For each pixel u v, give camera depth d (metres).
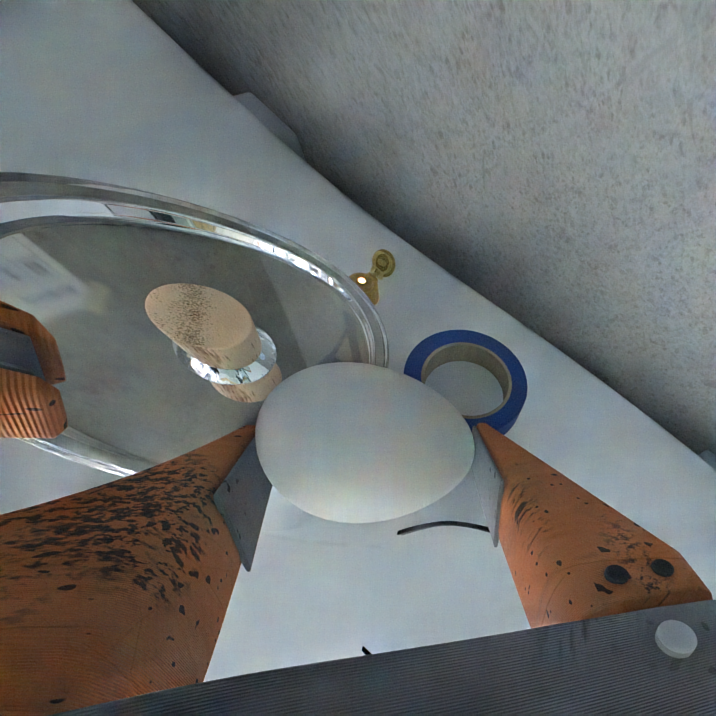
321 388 0.083
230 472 0.078
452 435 0.104
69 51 0.313
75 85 0.308
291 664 0.272
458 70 0.314
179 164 0.319
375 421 0.087
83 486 0.250
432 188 0.403
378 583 0.310
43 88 0.300
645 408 0.556
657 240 0.355
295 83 0.388
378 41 0.328
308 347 0.221
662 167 0.304
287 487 0.087
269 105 0.419
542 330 0.515
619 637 0.052
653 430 0.455
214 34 0.397
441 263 0.485
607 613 0.068
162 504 0.064
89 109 0.307
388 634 0.305
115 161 0.304
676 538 0.434
